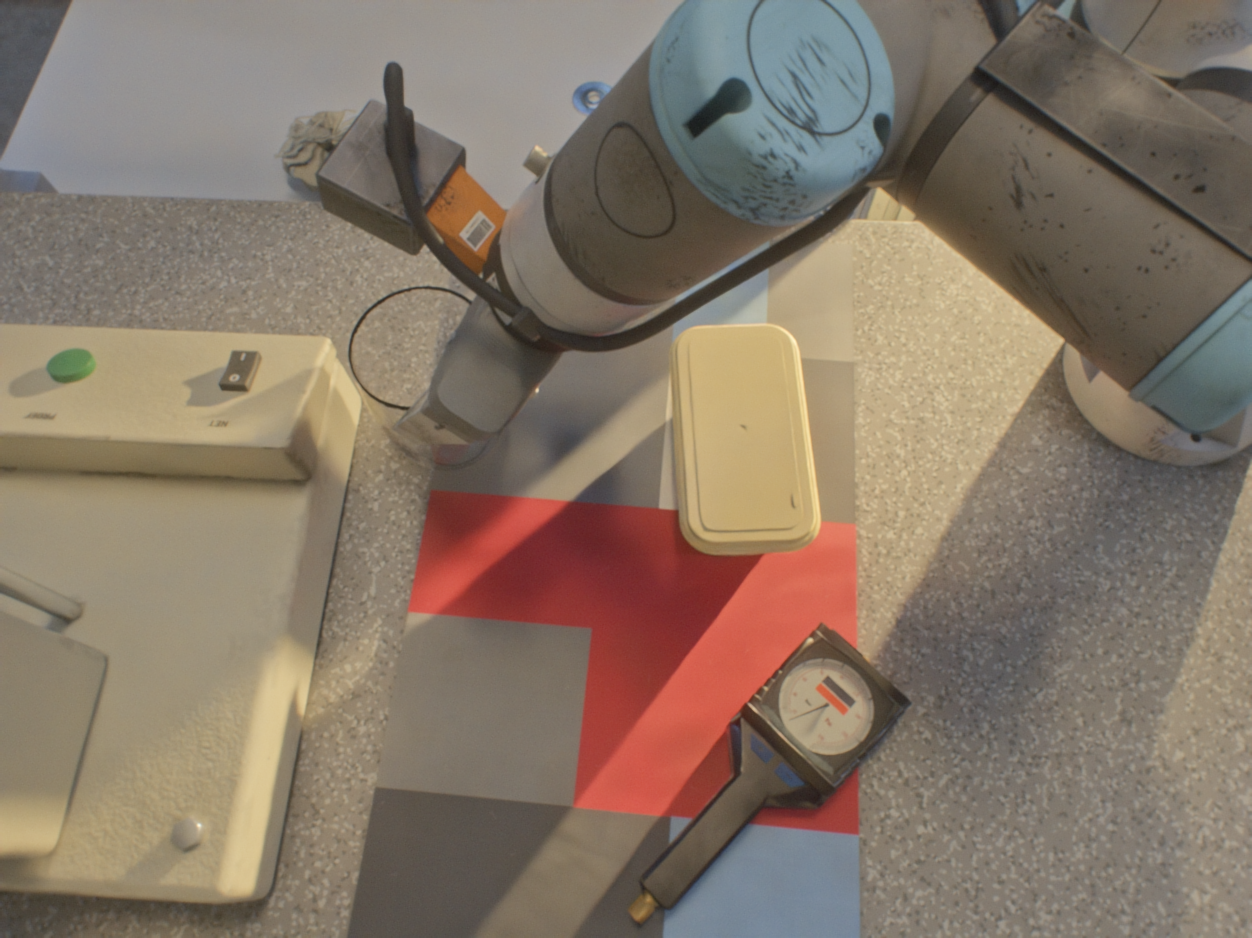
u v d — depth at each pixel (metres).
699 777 0.496
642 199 0.247
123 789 0.445
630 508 0.559
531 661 0.523
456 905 0.474
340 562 0.552
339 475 0.551
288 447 0.472
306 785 0.501
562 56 0.956
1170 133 0.238
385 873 0.480
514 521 0.557
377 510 0.564
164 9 0.993
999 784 0.495
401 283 0.631
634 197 0.248
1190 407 0.249
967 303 0.616
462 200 0.349
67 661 0.432
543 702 0.514
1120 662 0.520
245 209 0.658
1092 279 0.251
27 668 0.404
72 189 0.897
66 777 0.435
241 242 0.647
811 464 0.510
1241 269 0.232
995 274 0.278
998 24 0.258
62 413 0.483
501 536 0.553
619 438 0.578
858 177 0.228
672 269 0.270
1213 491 0.560
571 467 0.570
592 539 0.551
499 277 0.340
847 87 0.225
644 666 0.521
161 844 0.434
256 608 0.479
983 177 0.261
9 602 0.483
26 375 0.503
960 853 0.482
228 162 0.907
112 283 0.635
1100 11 0.427
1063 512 0.556
